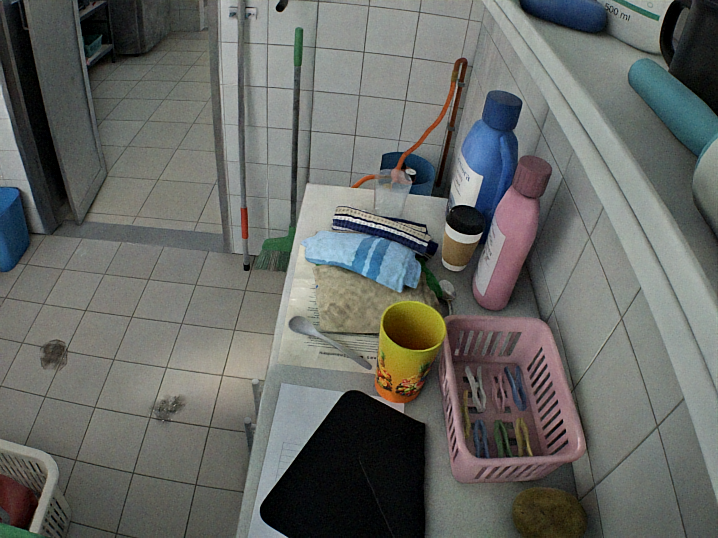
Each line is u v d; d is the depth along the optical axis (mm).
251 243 2067
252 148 1759
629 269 556
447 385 649
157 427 1508
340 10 1408
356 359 720
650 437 463
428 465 615
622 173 203
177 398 1593
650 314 500
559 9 391
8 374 1555
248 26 1452
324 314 739
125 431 1481
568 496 524
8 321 1719
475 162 829
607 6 405
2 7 1410
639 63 247
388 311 633
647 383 487
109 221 2189
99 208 2249
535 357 755
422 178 1681
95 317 1791
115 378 1616
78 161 2069
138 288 1918
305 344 737
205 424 1539
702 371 138
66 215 2159
